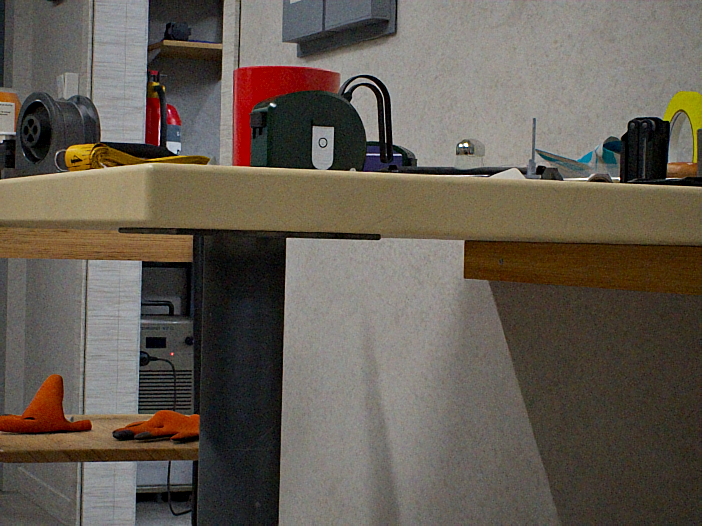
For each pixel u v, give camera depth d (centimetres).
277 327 80.8
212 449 80.3
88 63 396.4
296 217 75.3
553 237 80.6
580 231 80.9
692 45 170.0
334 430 255.0
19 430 210.3
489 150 210.2
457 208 78.4
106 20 396.3
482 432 210.4
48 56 440.3
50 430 212.1
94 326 397.0
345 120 117.5
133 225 75.0
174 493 462.8
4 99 172.8
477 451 211.6
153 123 417.5
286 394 274.1
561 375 192.7
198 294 242.0
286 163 115.7
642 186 82.4
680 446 170.5
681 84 171.6
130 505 401.4
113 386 399.1
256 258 79.9
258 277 80.0
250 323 79.9
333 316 256.3
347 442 250.3
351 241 250.4
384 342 238.6
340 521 252.1
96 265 396.8
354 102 250.4
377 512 239.6
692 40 170.0
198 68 477.8
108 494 399.2
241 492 80.0
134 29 399.0
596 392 185.6
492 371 208.3
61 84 408.7
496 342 207.5
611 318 183.1
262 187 74.6
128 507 401.2
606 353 183.9
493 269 199.6
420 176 77.7
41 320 441.7
